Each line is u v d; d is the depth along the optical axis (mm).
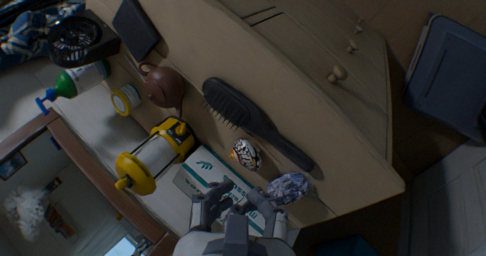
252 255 137
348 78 448
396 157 1330
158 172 439
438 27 672
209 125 466
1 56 422
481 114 661
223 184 259
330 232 2136
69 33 397
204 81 386
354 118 372
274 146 382
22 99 499
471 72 645
